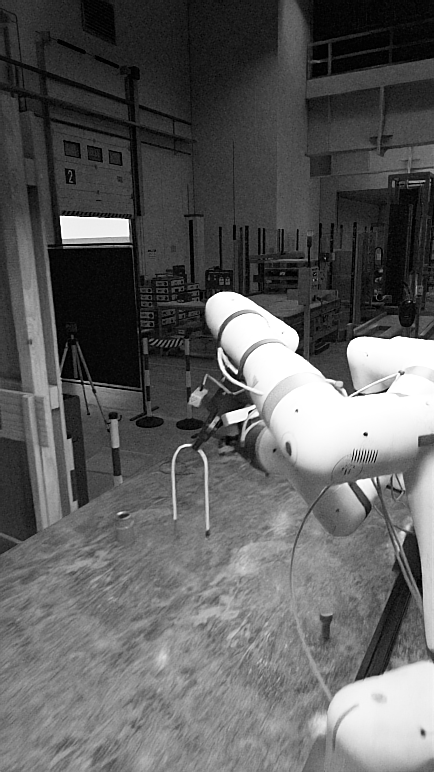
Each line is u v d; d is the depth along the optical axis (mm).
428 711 700
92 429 5122
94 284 5455
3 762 952
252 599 1368
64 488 2243
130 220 14902
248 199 16703
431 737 683
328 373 7091
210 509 1835
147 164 15279
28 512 2402
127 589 1418
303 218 18450
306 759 944
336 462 717
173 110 16117
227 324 1018
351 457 722
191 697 1077
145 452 4524
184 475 2109
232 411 1128
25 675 1142
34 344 1992
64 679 1129
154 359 8198
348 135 17370
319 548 1588
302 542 1621
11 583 1456
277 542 1624
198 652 1195
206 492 1279
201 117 16833
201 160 17175
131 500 1912
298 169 17570
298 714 1033
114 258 5260
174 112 16173
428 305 14108
